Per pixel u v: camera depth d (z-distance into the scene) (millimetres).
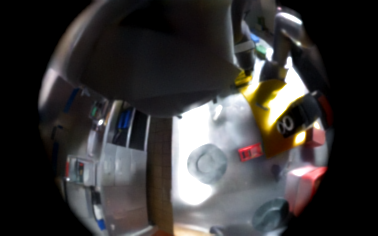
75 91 839
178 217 253
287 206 102
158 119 1802
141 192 1060
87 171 608
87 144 962
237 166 263
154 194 1213
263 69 337
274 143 227
